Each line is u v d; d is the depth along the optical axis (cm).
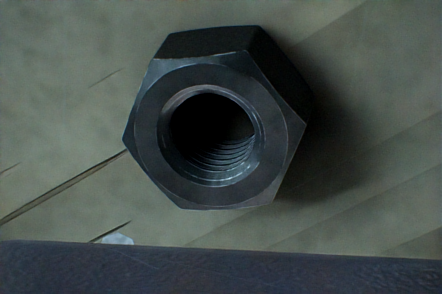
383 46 24.9
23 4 25.9
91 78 26.3
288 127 23.9
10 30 26.2
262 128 24.0
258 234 27.1
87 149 27.0
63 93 26.6
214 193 24.7
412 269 7.1
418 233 26.4
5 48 26.4
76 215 27.8
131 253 7.1
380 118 25.5
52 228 28.0
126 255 7.1
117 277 6.8
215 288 6.8
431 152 25.6
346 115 25.6
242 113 26.0
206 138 26.0
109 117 26.6
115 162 27.0
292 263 7.1
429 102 25.2
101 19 25.8
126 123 24.6
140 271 6.9
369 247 26.7
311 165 26.2
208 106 26.1
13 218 28.1
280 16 25.0
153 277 6.9
